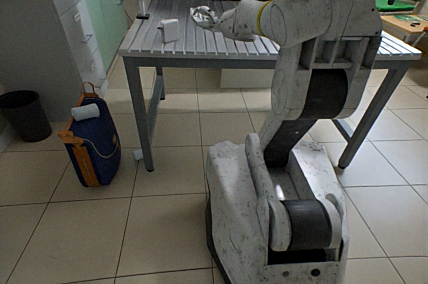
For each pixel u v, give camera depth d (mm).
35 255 1108
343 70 665
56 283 1031
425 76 2678
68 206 1290
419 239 1266
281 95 690
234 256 909
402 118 2067
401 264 1167
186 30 1245
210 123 1886
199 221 1258
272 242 804
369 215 1348
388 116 2081
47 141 1644
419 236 1278
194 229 1225
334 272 862
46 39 1442
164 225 1233
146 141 1329
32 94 1590
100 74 1954
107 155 1263
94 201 1318
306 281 866
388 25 2757
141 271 1072
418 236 1278
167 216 1271
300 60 655
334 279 875
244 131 1833
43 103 1697
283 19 433
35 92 1578
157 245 1157
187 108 2023
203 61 1059
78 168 1193
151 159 1420
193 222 1253
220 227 974
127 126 1805
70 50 1493
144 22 1259
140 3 1267
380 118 2053
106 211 1277
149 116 1532
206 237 1130
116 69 2473
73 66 1553
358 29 590
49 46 1467
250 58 1056
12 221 1222
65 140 1090
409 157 1714
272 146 963
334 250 845
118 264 1091
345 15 570
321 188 972
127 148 1631
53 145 1619
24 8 1341
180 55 1026
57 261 1092
